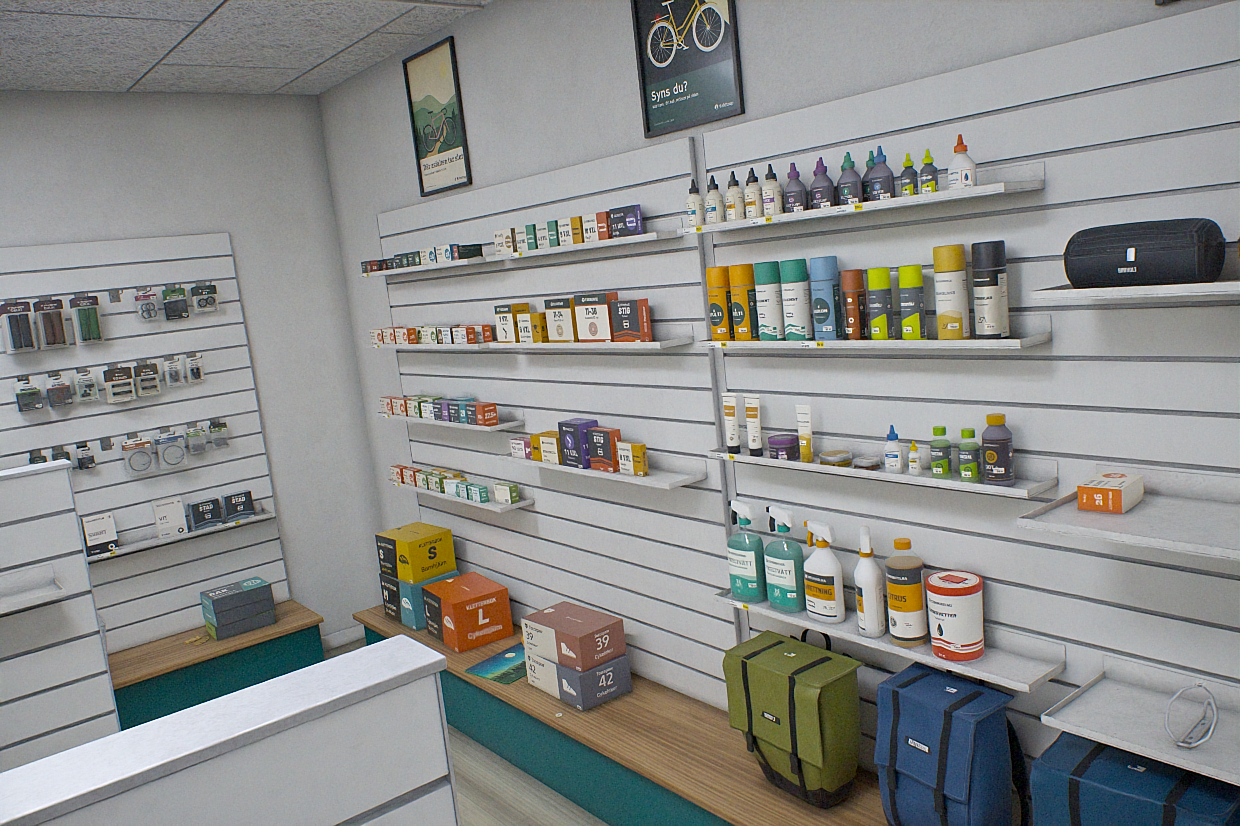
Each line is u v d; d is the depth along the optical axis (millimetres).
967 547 2208
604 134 2973
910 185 2019
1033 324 1988
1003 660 2132
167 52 3504
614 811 2942
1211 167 1687
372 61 3996
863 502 2419
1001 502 2120
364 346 4635
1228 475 1754
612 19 2851
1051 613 2075
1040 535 2062
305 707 789
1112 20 1787
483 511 3966
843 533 2488
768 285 2425
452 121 3639
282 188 4469
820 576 2429
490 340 3615
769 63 2427
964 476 2085
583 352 3245
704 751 2761
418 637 3897
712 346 2567
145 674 3838
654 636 3203
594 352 3198
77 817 693
